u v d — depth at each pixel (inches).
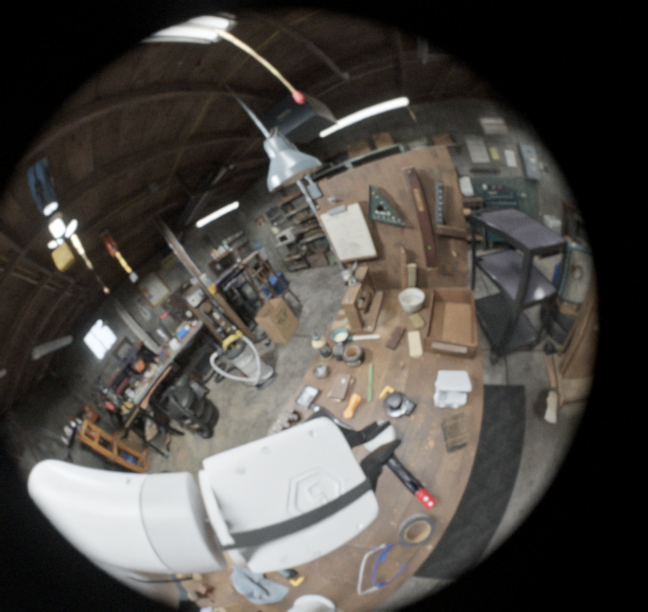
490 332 31.87
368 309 34.30
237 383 93.98
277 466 3.20
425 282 29.58
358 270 34.41
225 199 141.00
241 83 17.85
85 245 37.10
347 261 37.86
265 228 174.87
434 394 16.66
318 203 30.95
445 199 16.64
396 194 21.56
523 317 22.93
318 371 30.80
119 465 56.73
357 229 29.53
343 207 27.39
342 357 27.95
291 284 158.84
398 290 34.50
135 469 58.89
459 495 5.54
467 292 19.89
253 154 78.40
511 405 17.71
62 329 52.37
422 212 19.55
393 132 55.03
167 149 29.53
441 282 27.06
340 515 2.38
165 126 21.50
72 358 72.11
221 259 175.08
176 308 87.89
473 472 15.14
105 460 51.31
